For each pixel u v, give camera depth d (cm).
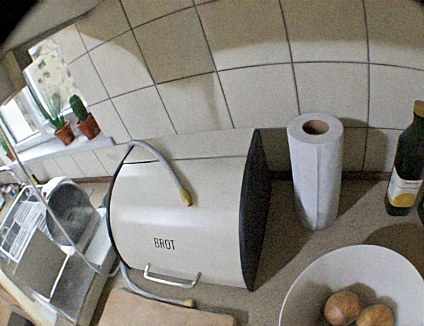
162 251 46.0
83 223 62.5
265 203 53.4
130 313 44.9
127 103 56.2
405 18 25.2
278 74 43.2
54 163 86.4
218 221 40.8
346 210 51.5
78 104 62.3
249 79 45.6
